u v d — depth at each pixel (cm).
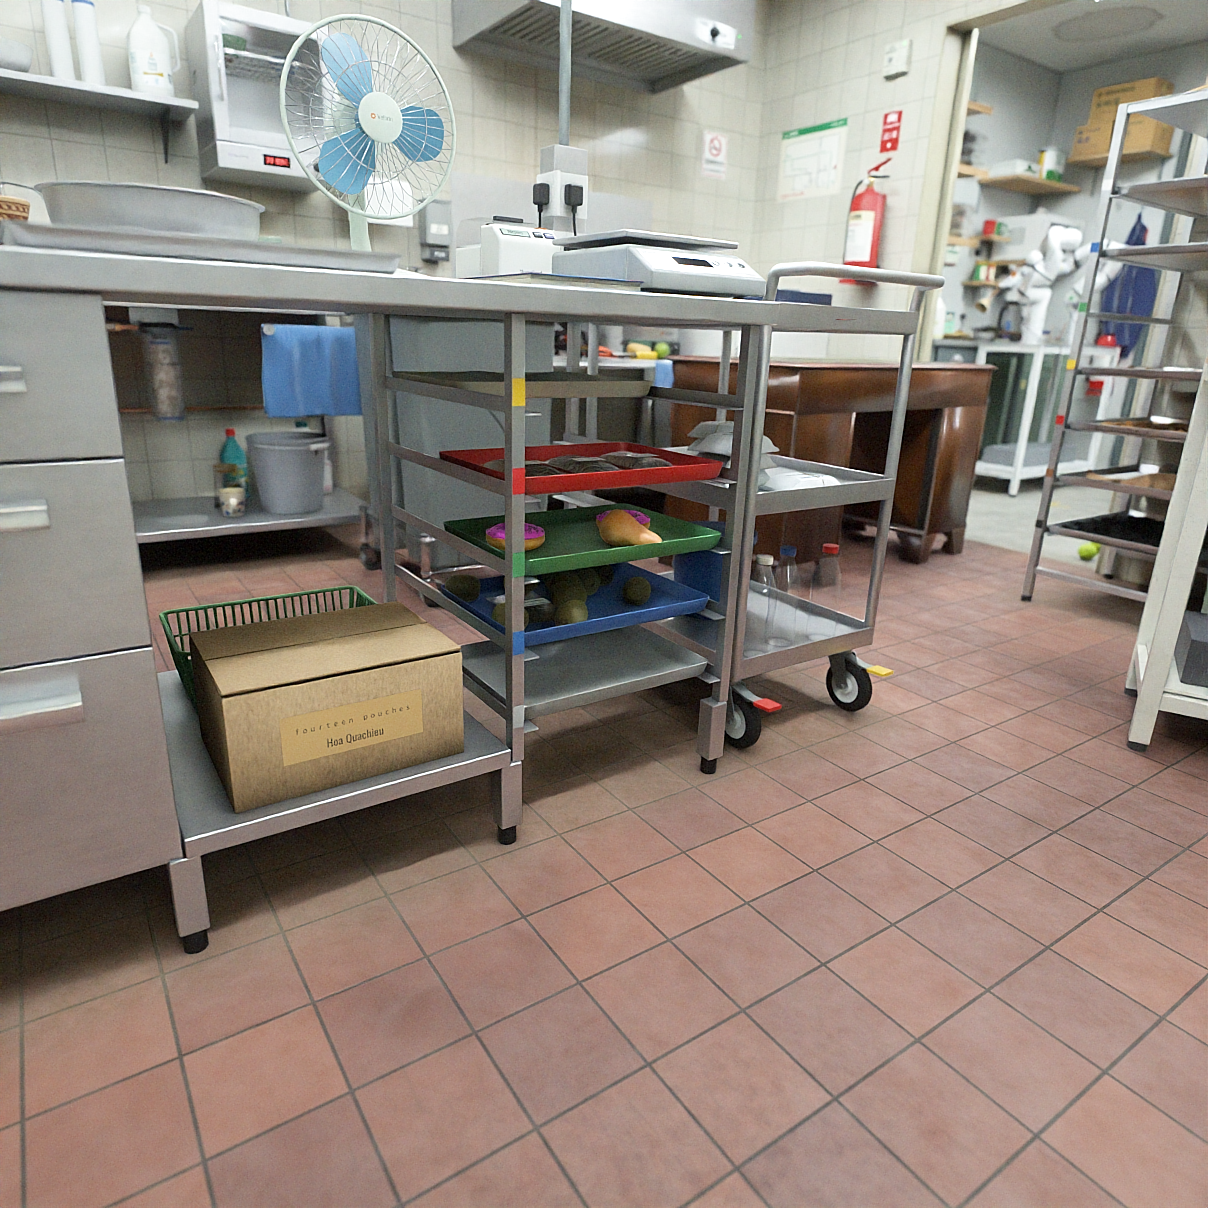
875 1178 84.8
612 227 392.8
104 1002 103.1
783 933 119.4
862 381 270.4
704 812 149.1
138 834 101.3
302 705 113.1
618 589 166.5
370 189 315.3
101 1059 95.2
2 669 89.0
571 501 188.0
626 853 136.5
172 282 86.1
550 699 145.3
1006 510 438.3
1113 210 536.9
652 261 124.6
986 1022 104.9
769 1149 87.4
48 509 86.9
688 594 159.8
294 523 285.6
